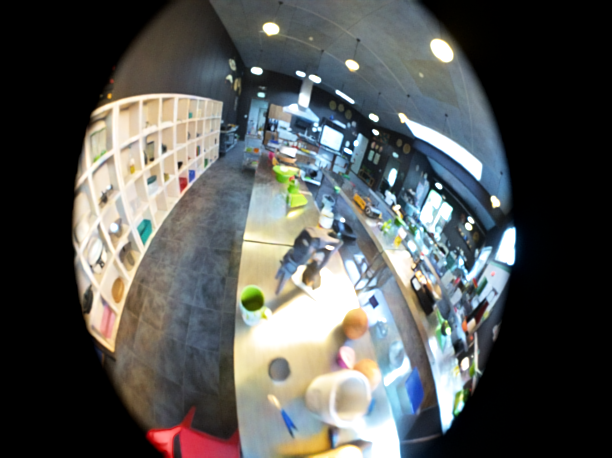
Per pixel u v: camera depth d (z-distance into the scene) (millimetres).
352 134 7305
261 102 8975
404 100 2232
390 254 1002
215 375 619
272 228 790
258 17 1097
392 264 917
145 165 819
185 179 2004
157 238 1160
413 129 3333
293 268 359
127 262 577
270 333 396
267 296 494
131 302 480
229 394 557
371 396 250
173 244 1245
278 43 2292
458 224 3272
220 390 549
